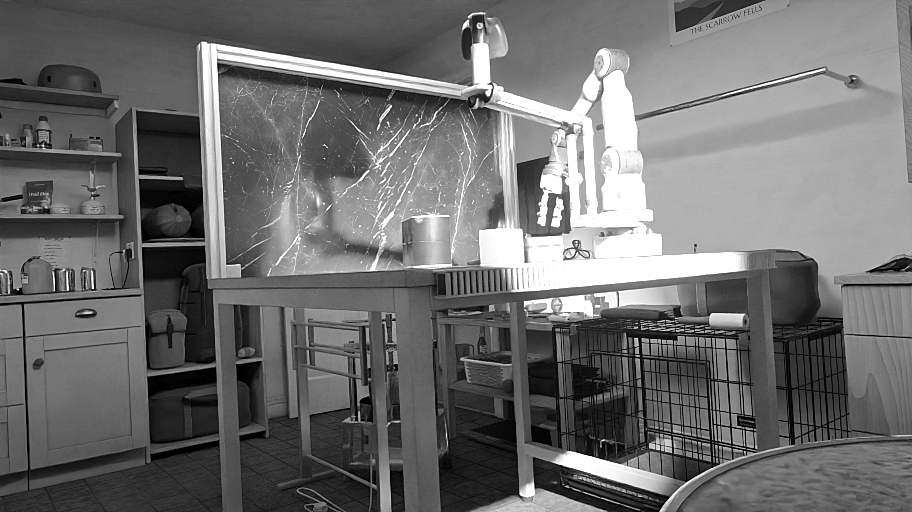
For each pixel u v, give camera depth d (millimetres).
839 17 2218
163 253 3599
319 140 1960
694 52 2653
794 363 2370
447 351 3275
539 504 2327
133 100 3568
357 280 1071
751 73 2467
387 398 2629
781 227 2394
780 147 2388
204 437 3324
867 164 2163
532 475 2366
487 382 3147
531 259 1659
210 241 1706
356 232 2022
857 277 1835
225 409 1697
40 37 3308
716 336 1951
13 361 2735
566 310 3251
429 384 984
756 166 2462
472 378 3236
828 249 2267
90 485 2821
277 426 3730
